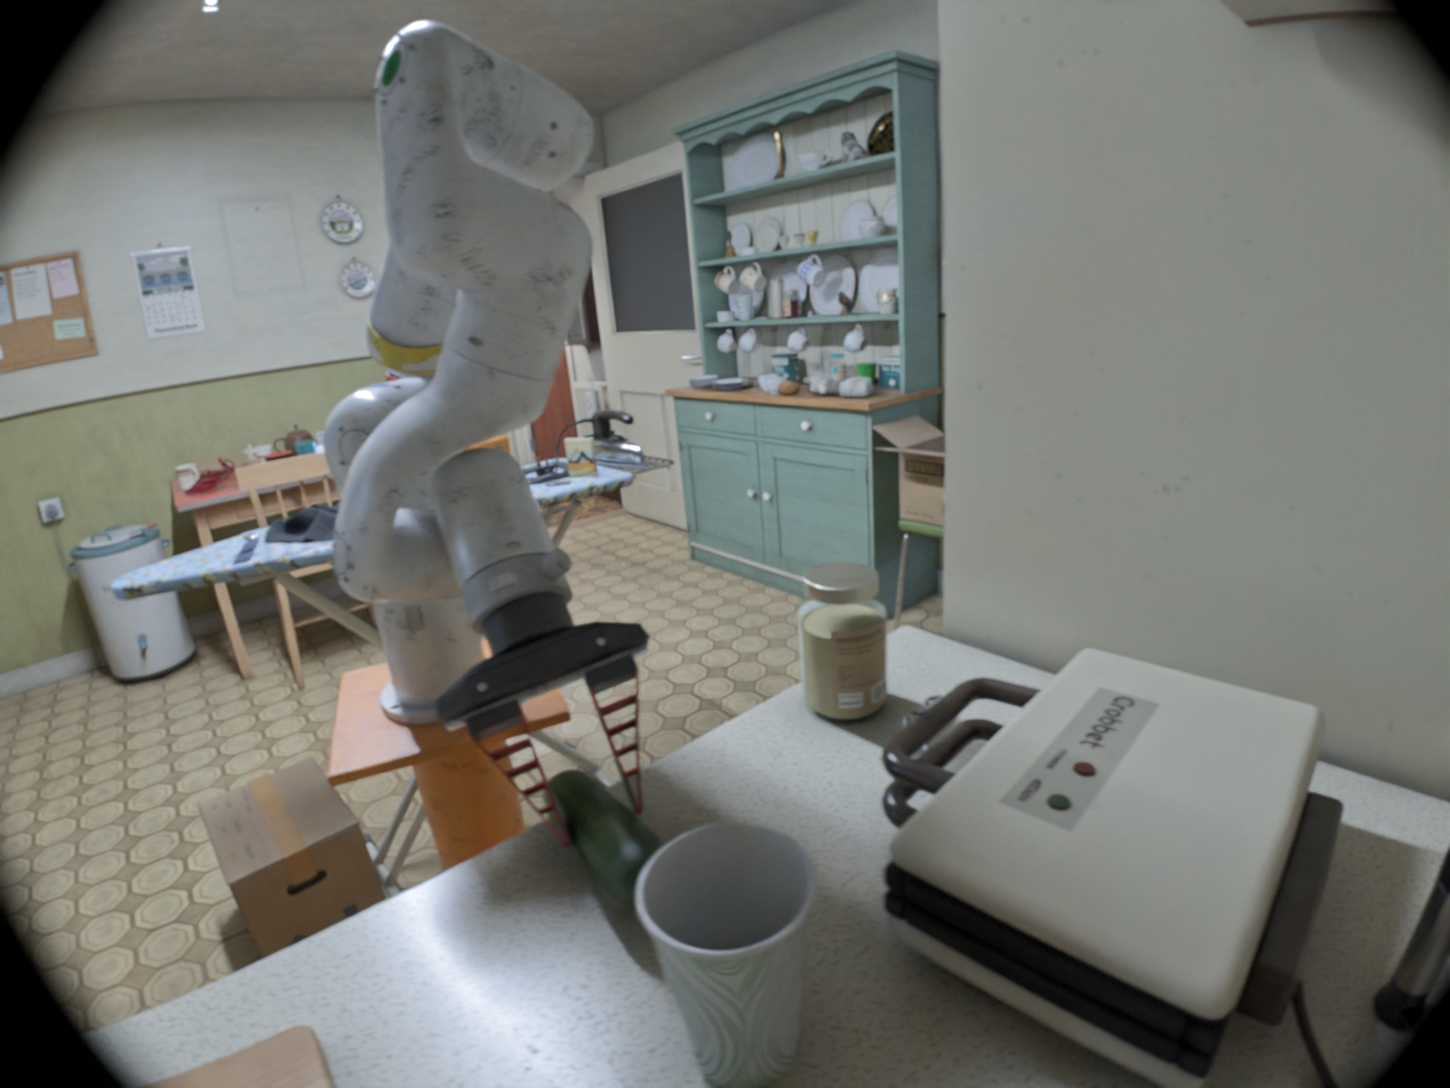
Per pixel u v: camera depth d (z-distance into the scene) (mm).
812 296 3120
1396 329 417
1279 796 357
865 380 2651
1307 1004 322
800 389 3059
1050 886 321
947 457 714
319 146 3140
